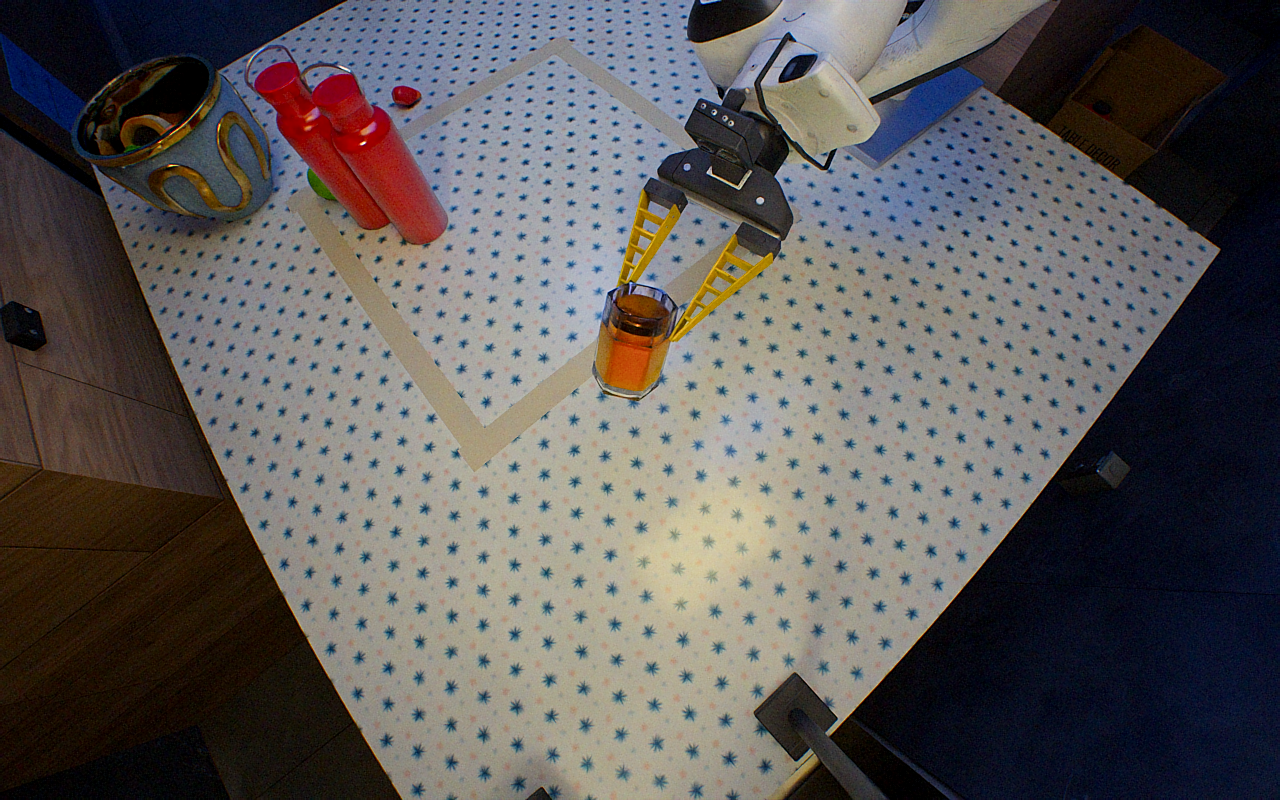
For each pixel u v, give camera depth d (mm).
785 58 307
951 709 714
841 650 463
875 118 296
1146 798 400
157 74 580
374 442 552
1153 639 536
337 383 580
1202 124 1645
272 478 540
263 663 1158
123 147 585
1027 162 677
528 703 455
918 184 663
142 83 578
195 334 613
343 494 531
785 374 567
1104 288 598
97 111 551
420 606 488
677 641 472
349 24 847
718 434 545
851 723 882
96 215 761
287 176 709
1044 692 601
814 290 605
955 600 994
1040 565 855
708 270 618
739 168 328
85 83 1568
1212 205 1672
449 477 536
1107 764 455
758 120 337
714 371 571
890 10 318
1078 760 483
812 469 528
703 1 369
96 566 538
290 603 490
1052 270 609
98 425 498
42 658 584
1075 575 752
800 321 590
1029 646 699
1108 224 635
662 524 513
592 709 452
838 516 509
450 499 527
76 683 677
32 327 472
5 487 391
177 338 612
